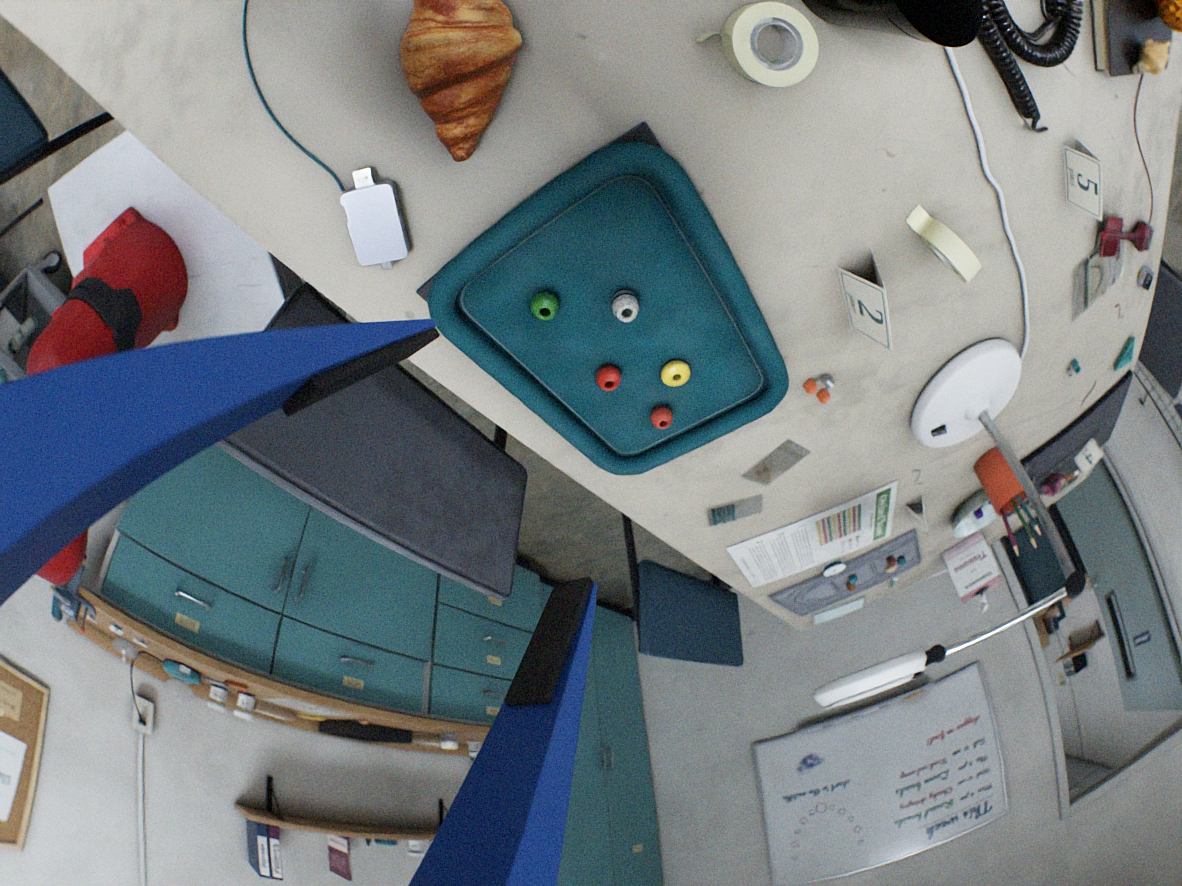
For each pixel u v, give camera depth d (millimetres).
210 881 507
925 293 338
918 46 179
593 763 1814
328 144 222
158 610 734
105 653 736
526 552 2156
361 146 228
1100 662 1528
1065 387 455
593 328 343
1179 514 784
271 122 200
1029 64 152
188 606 818
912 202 274
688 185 252
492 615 1749
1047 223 267
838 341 377
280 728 1188
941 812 1107
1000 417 490
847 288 327
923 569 922
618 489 517
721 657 957
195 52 139
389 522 422
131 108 143
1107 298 324
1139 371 1233
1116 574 1276
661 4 182
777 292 337
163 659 836
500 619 1774
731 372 387
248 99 183
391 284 305
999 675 1326
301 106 199
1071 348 394
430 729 1281
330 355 53
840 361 396
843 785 1515
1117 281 300
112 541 695
